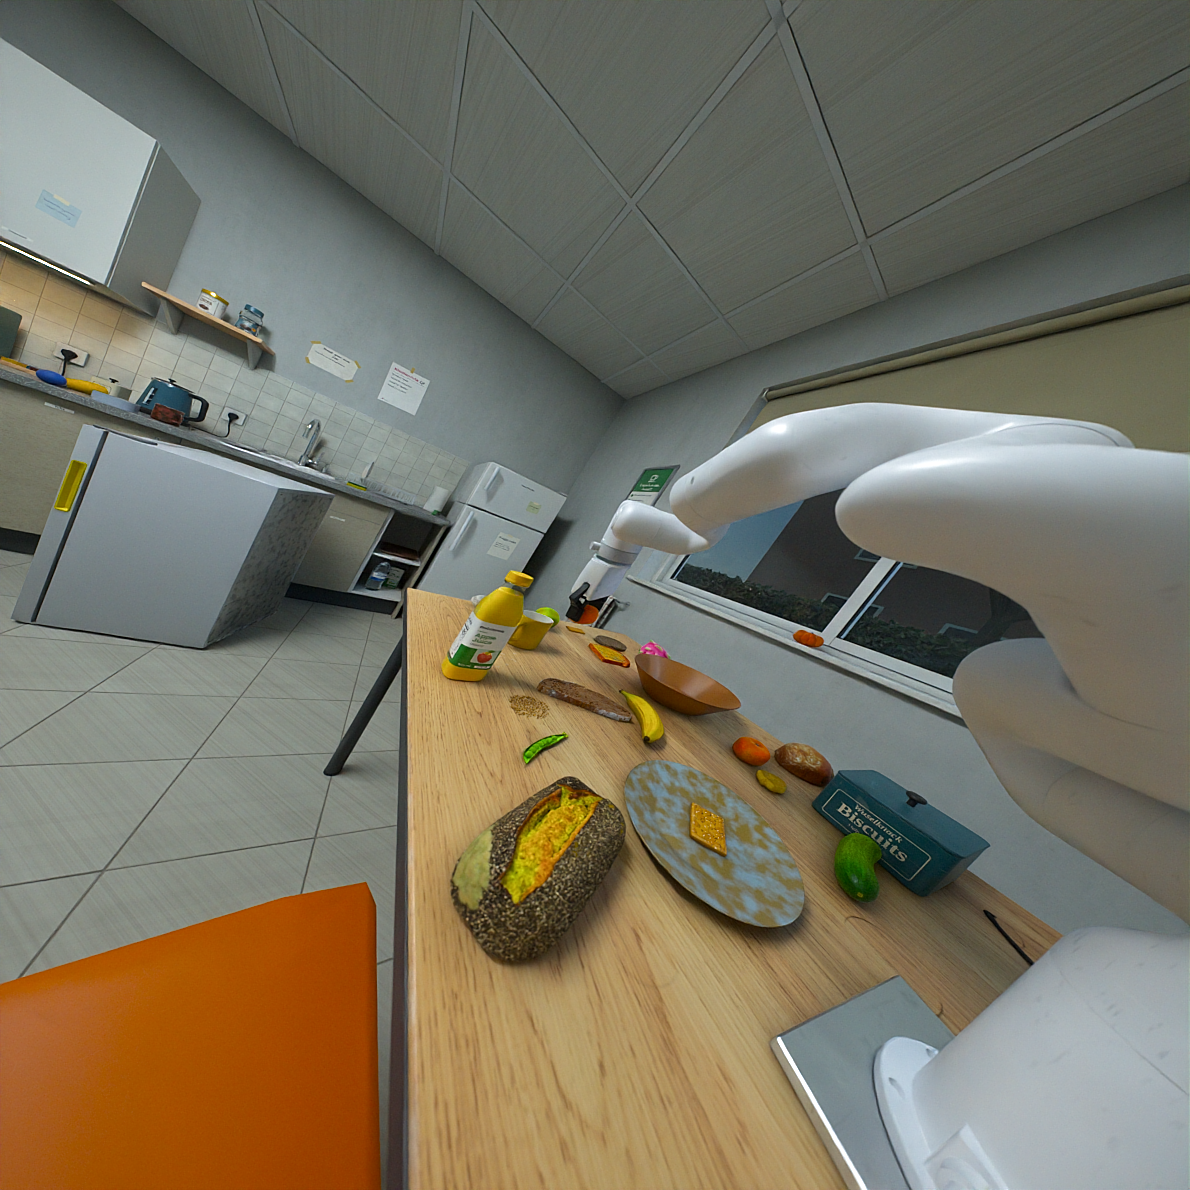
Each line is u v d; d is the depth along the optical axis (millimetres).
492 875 218
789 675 994
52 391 1216
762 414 1579
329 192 1662
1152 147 752
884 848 449
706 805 429
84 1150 221
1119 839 188
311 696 1212
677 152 1069
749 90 888
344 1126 262
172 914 580
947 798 679
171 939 318
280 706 1114
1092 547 125
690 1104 177
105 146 1206
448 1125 145
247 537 1155
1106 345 804
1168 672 133
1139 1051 149
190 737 898
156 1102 244
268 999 305
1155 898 179
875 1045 228
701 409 1899
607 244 1472
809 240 1174
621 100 999
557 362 2442
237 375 1775
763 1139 174
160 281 1523
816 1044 216
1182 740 138
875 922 347
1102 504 119
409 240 1853
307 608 1862
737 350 1796
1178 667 130
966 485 141
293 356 1842
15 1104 228
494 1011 184
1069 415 803
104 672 995
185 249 1548
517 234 1593
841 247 1159
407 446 2243
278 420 1916
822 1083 198
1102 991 164
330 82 1245
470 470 2487
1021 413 871
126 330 1564
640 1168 152
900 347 1150
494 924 205
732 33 810
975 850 430
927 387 1072
